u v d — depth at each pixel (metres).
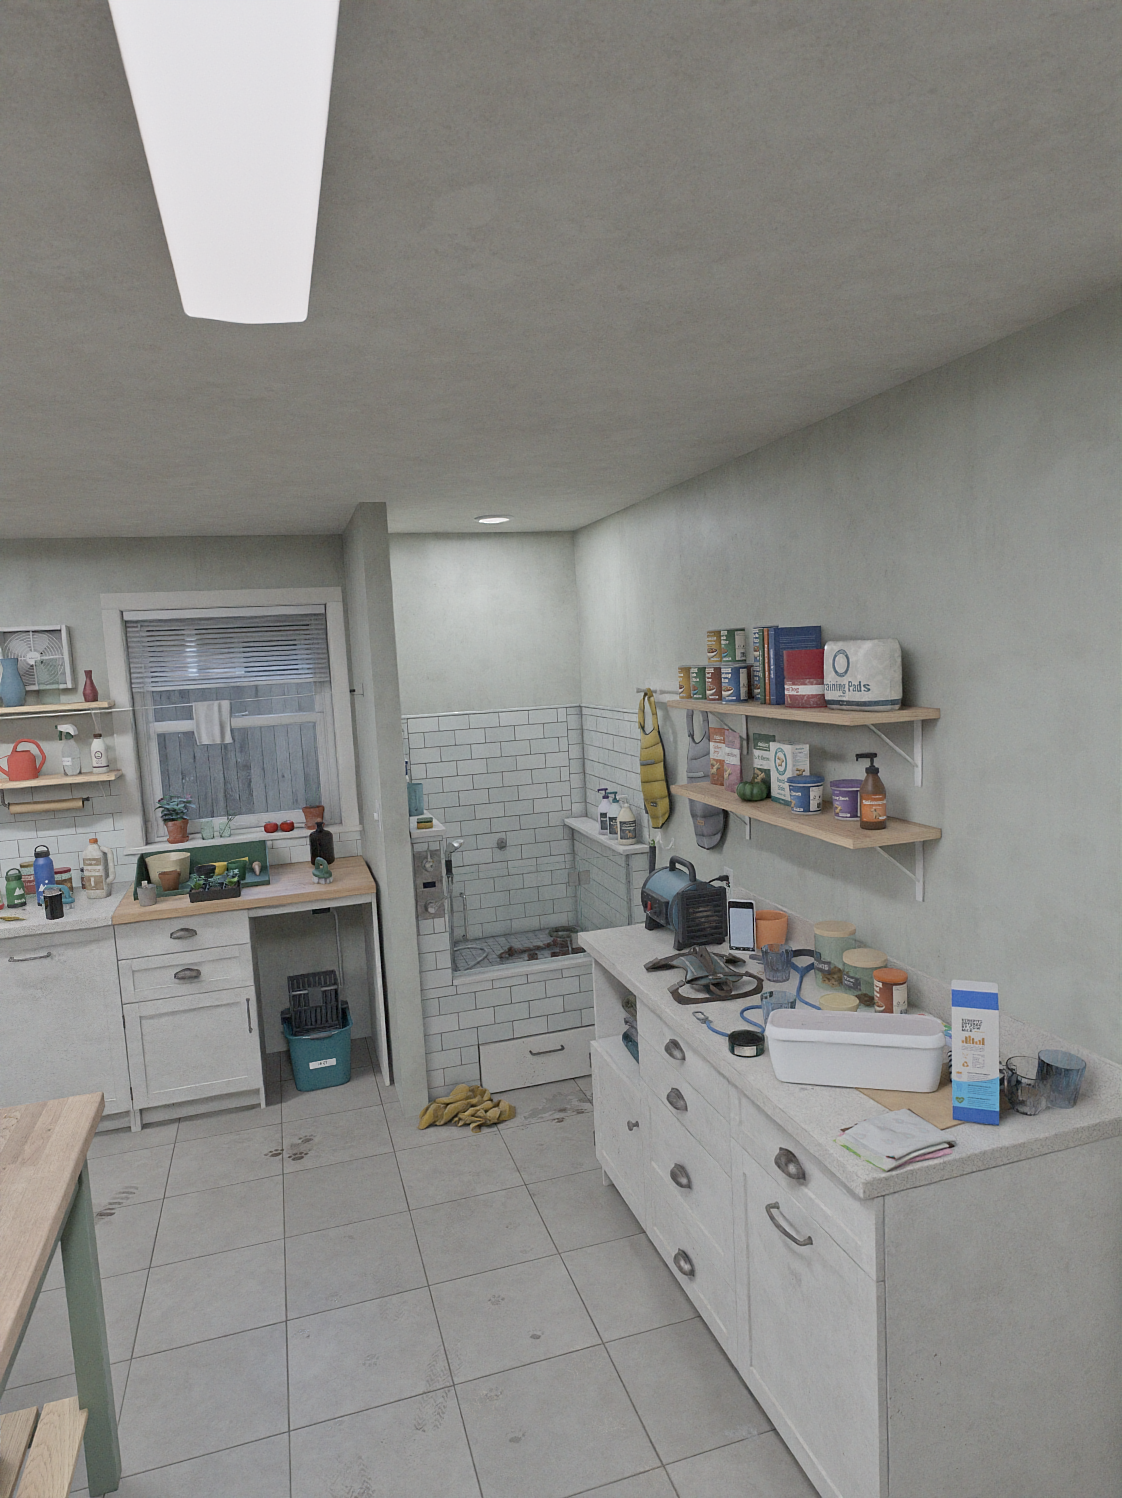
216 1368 2.491
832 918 2.750
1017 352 1.921
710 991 2.542
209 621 4.278
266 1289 2.796
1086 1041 1.896
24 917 3.699
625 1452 2.164
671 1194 2.582
